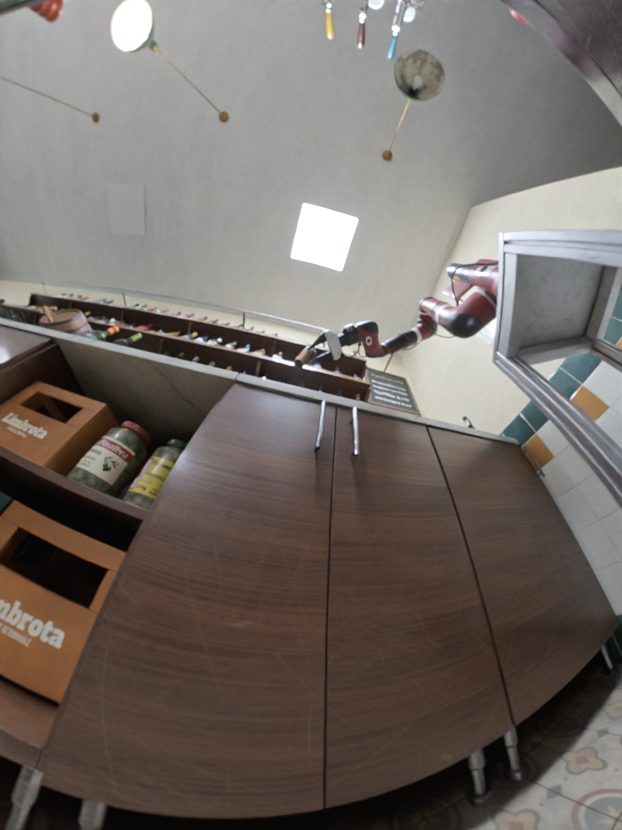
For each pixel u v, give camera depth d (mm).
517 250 263
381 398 1748
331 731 114
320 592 263
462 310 664
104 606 137
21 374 297
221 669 140
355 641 215
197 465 353
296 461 449
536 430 784
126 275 1685
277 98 865
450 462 609
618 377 469
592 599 307
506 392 1007
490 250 1243
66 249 1252
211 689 118
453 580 326
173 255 1674
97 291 1693
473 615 272
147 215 1331
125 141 794
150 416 663
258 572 258
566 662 190
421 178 1386
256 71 677
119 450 383
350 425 599
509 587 326
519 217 952
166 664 119
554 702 187
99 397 584
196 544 251
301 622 220
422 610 271
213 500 317
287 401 590
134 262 1614
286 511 355
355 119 1038
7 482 255
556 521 525
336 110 979
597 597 311
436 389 1723
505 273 320
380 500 438
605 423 497
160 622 152
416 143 1169
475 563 364
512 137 1007
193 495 308
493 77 669
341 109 974
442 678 183
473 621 263
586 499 499
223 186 1326
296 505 371
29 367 320
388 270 2010
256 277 1982
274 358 1424
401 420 703
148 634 135
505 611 282
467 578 333
